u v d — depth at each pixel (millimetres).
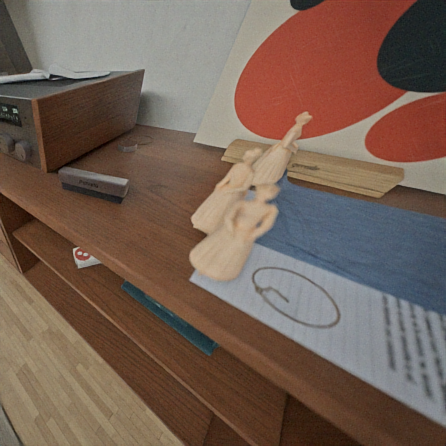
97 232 247
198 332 328
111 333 542
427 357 132
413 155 234
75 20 575
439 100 210
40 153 333
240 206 144
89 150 407
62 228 263
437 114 214
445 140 216
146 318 364
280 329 151
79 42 600
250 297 171
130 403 569
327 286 172
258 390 279
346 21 229
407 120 227
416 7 199
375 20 217
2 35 816
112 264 219
